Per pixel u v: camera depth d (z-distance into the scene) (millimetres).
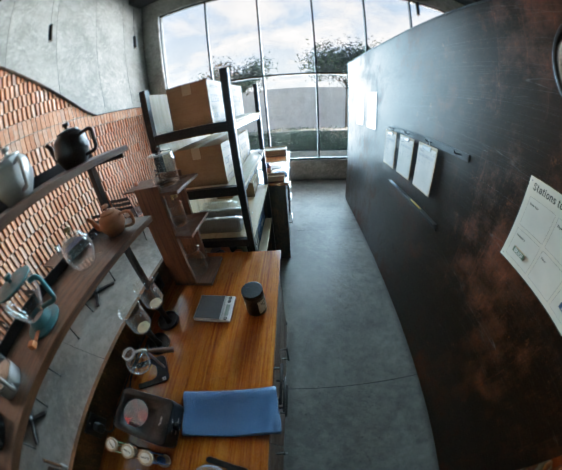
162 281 959
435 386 1031
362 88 2157
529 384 359
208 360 694
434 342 1146
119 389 542
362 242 2715
